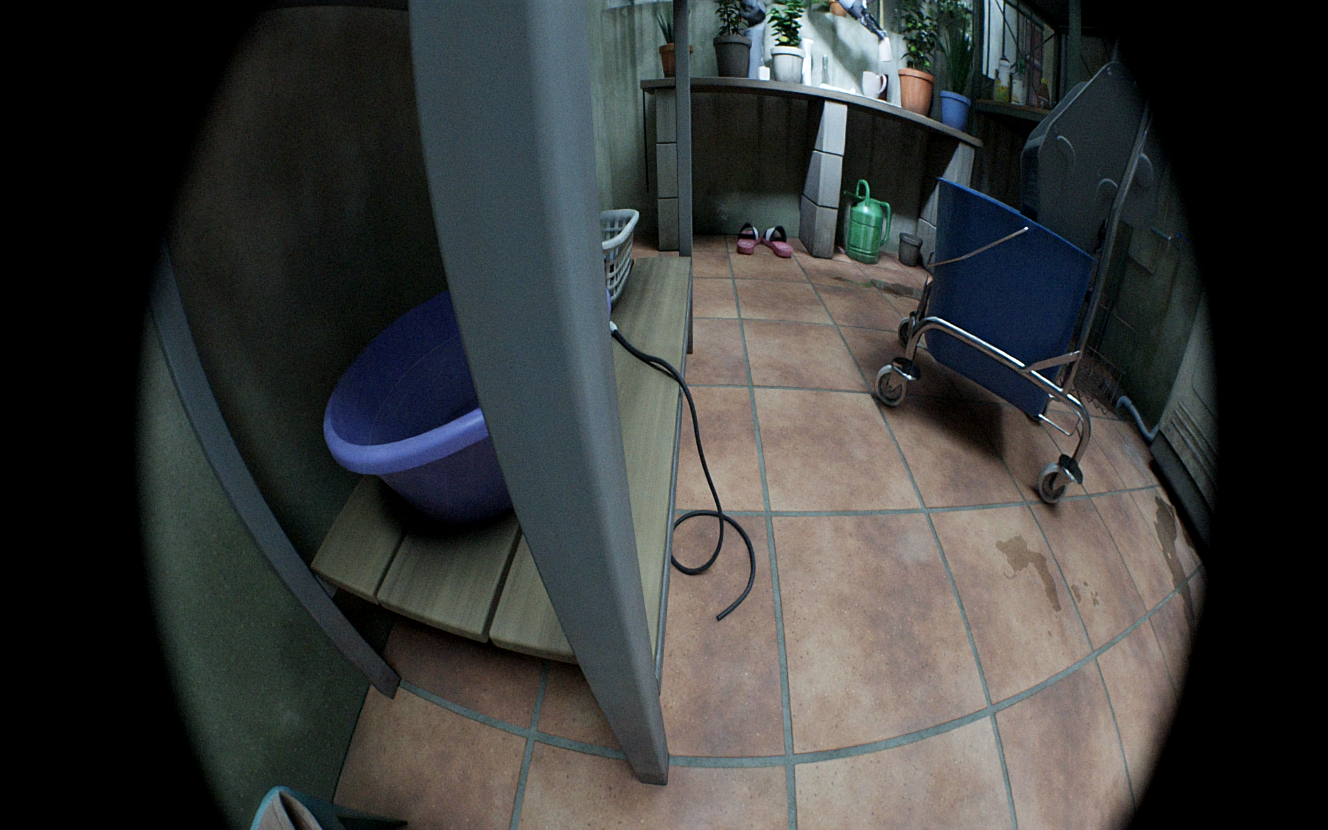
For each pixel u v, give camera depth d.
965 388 0.784
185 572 0.102
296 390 0.263
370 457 0.179
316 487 0.296
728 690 0.383
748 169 1.551
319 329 0.291
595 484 0.090
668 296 0.606
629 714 0.182
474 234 0.059
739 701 0.373
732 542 0.524
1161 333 0.545
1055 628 0.338
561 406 0.078
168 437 0.091
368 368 0.296
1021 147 1.154
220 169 0.107
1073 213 0.325
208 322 0.132
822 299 1.135
